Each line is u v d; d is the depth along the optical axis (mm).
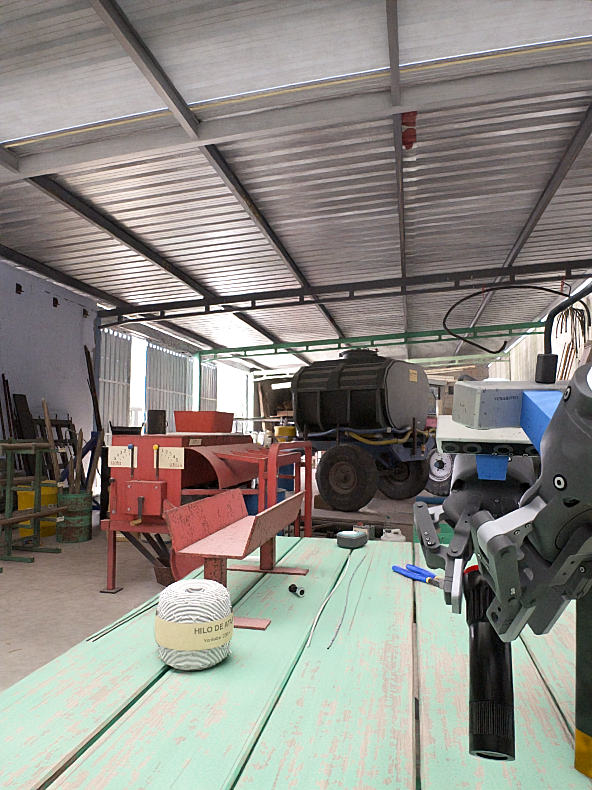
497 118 4164
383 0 2932
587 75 3442
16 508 5748
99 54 3263
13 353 6852
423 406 8264
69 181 4784
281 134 4226
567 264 7313
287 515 1106
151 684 670
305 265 7530
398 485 8721
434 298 9750
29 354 7150
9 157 4223
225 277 7901
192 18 2983
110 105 3734
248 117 3922
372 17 3045
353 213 5843
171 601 698
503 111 4029
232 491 1211
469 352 16797
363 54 3365
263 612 932
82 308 8342
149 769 486
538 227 6463
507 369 16430
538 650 766
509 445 442
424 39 3277
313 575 1179
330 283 8481
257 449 4529
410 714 591
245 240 6515
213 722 571
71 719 569
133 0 2827
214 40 3166
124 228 5947
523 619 317
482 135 4388
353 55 3376
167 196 5202
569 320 9974
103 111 3801
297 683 665
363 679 677
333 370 7924
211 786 464
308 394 8090
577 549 272
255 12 2965
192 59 3362
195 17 2977
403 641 804
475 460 493
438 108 3967
